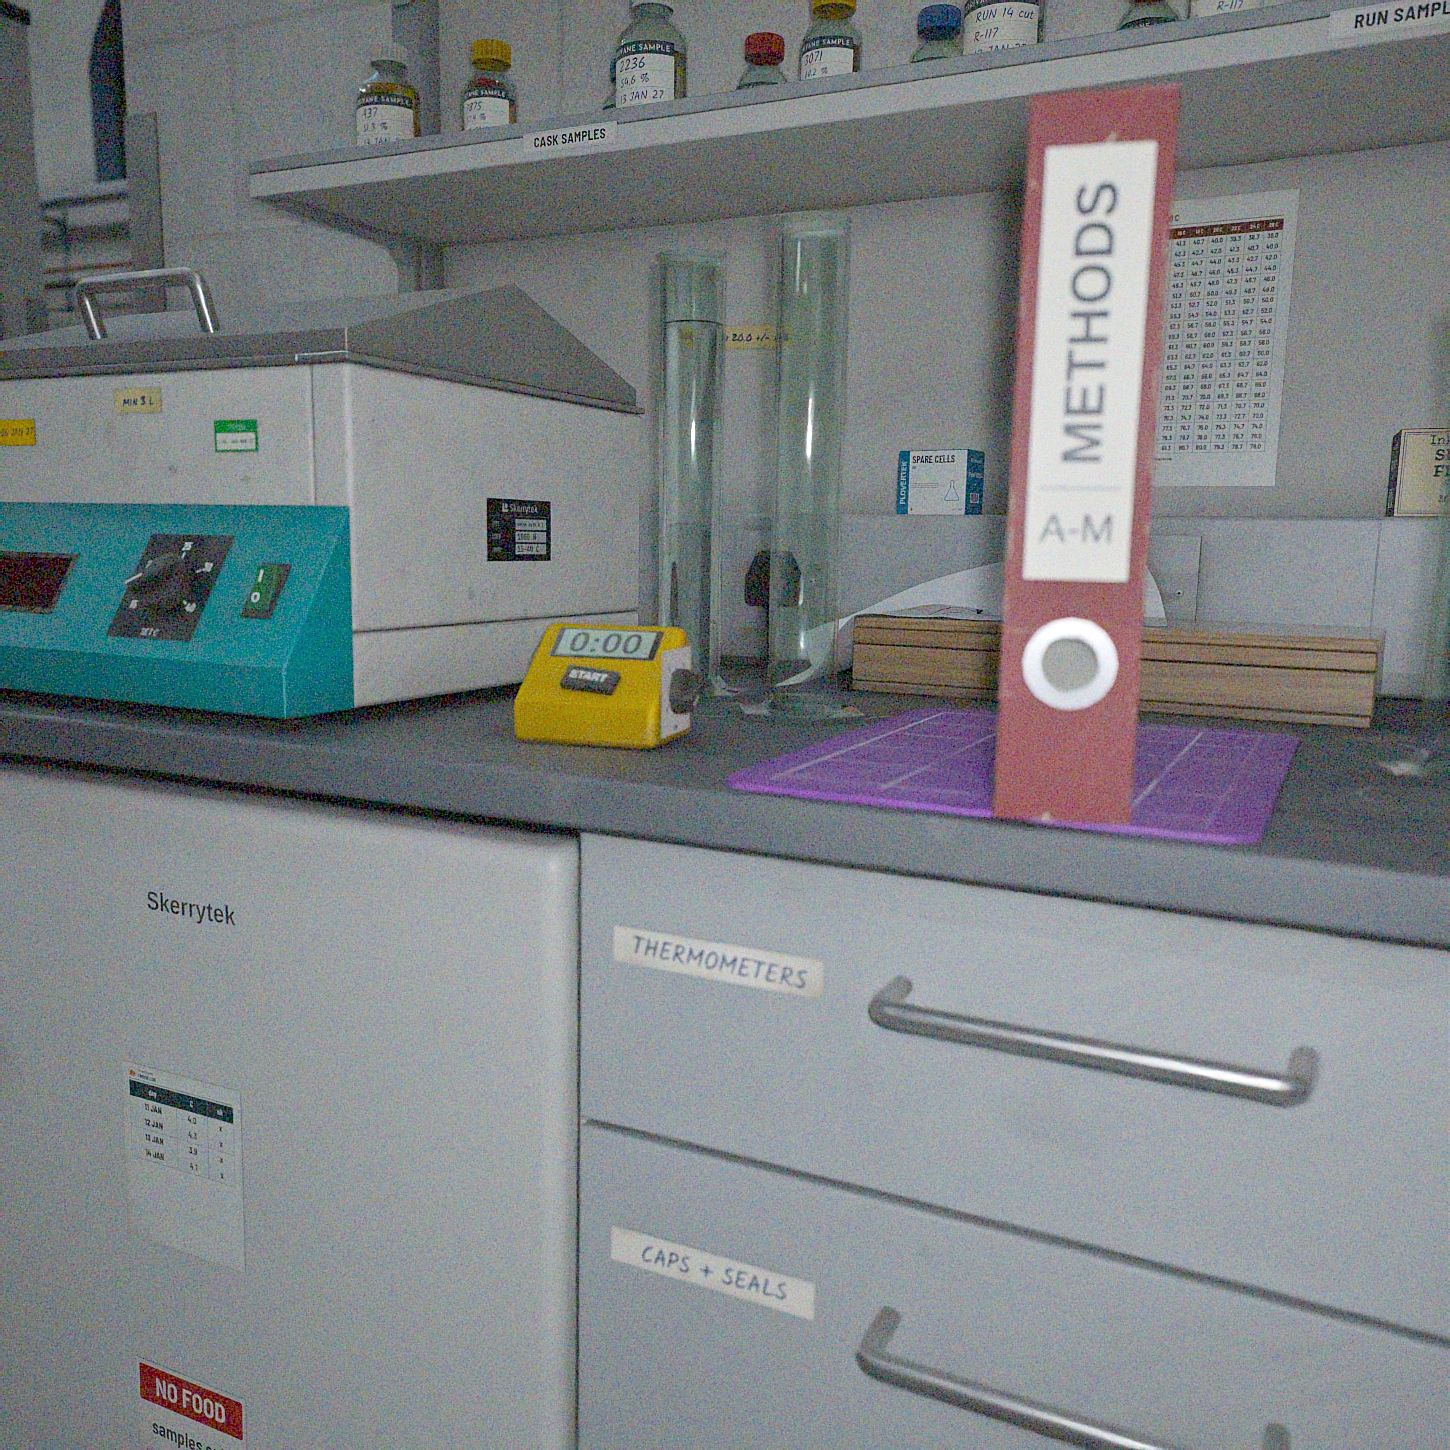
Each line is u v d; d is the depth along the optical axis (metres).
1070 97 0.456
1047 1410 0.522
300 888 0.769
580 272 1.327
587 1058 0.647
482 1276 0.741
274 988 0.788
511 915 0.702
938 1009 0.525
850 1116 0.586
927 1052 0.565
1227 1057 0.509
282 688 0.684
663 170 1.087
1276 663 0.800
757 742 0.689
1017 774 0.491
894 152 1.026
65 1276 0.910
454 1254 0.748
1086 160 0.457
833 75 0.950
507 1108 0.719
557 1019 0.701
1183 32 0.844
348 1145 0.776
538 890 0.692
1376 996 0.483
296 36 1.471
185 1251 0.851
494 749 0.652
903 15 1.168
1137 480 0.467
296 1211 0.802
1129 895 0.479
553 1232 0.718
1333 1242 0.500
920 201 1.165
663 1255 0.640
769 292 1.239
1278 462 1.061
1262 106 0.912
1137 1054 0.487
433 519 0.777
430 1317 0.762
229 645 0.706
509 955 0.705
